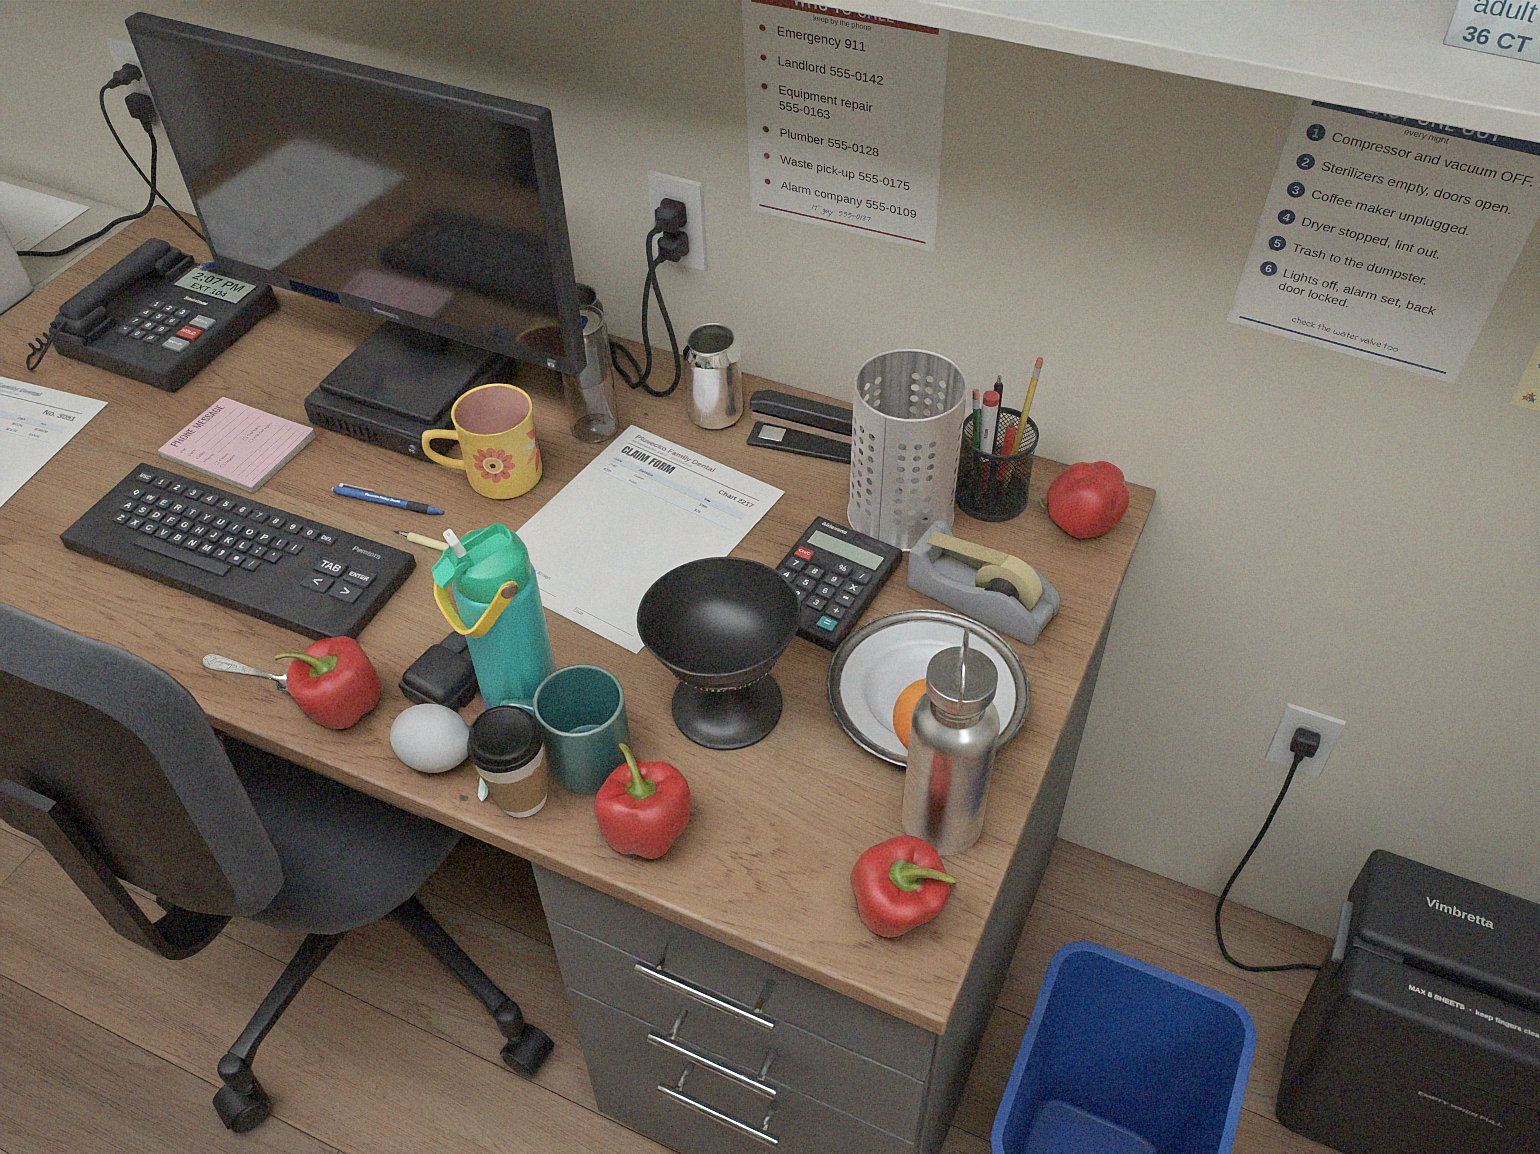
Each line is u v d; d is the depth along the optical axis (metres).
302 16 1.607
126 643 1.399
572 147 1.565
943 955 1.151
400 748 1.250
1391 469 1.392
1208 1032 1.565
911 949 1.155
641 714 1.328
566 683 1.258
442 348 1.630
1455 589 1.458
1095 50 0.959
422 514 1.521
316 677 1.287
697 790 1.267
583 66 1.482
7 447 1.605
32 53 1.862
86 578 1.462
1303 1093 1.693
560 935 1.393
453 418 1.478
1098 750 1.898
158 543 1.463
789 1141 1.516
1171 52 0.938
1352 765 1.705
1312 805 1.787
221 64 1.392
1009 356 1.501
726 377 1.550
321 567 1.436
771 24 1.348
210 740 1.164
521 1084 1.834
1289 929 1.972
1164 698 1.768
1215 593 1.608
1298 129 1.198
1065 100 1.272
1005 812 1.246
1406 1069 1.547
